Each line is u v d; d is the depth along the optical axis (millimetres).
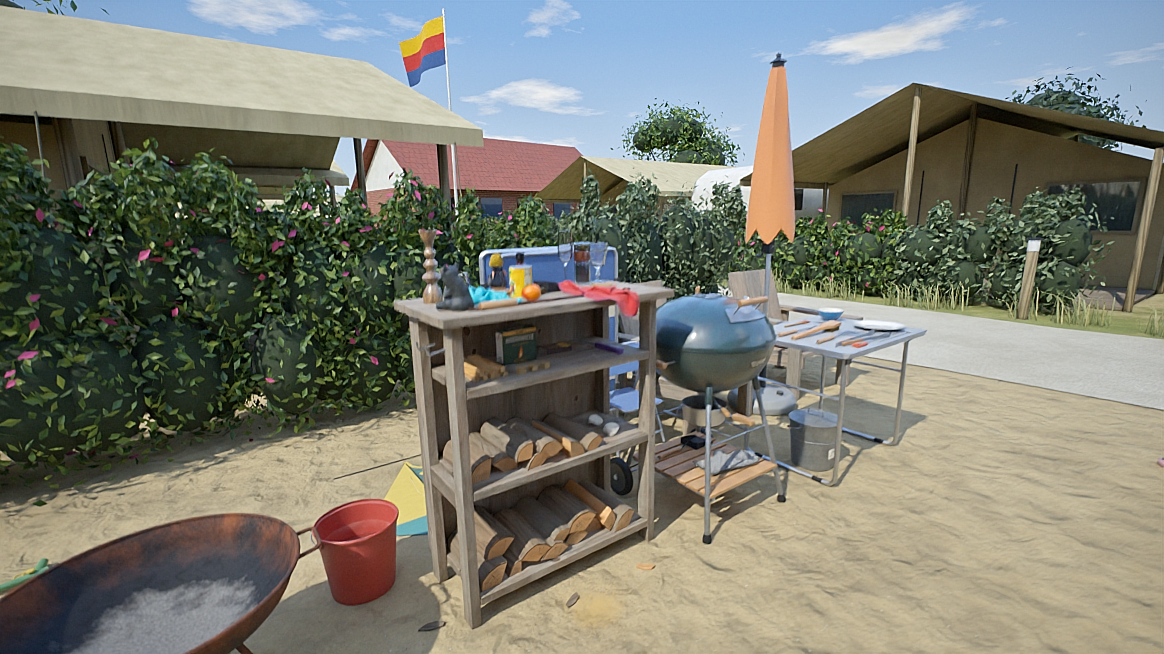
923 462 2765
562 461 1804
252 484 2650
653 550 2075
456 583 1905
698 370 2077
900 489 2503
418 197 3237
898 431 2915
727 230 5119
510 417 2041
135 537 1489
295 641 1654
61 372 2496
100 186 2636
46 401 2454
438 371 1732
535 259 2759
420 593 1857
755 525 2234
